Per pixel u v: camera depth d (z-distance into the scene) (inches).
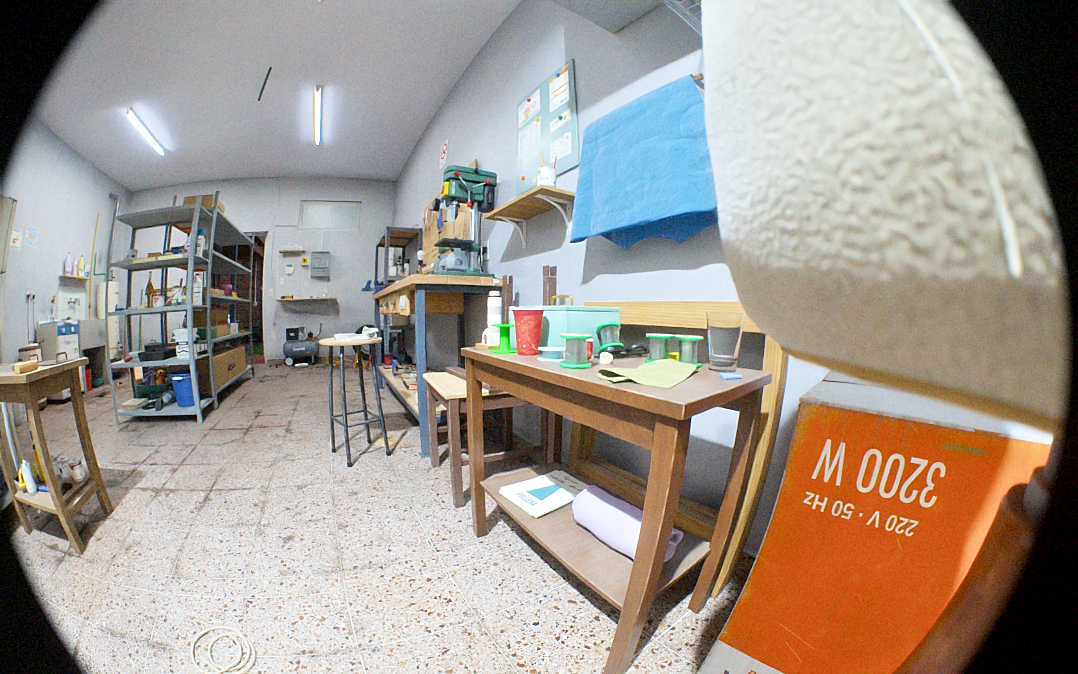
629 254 41.95
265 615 18.87
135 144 59.28
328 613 22.17
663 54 31.25
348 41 65.62
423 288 60.80
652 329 39.63
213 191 131.43
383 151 150.53
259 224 152.73
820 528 10.51
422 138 136.81
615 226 37.79
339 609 23.13
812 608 9.51
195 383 62.29
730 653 12.97
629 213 35.75
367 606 24.51
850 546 8.80
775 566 12.23
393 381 92.99
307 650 16.83
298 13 45.95
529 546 37.17
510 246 68.55
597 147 38.99
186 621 12.57
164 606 12.27
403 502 45.91
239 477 43.50
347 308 188.85
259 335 306.50
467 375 37.16
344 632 20.38
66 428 27.62
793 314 2.97
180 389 61.48
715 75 3.34
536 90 55.93
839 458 10.32
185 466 40.84
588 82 44.17
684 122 27.53
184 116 65.19
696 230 31.05
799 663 8.62
